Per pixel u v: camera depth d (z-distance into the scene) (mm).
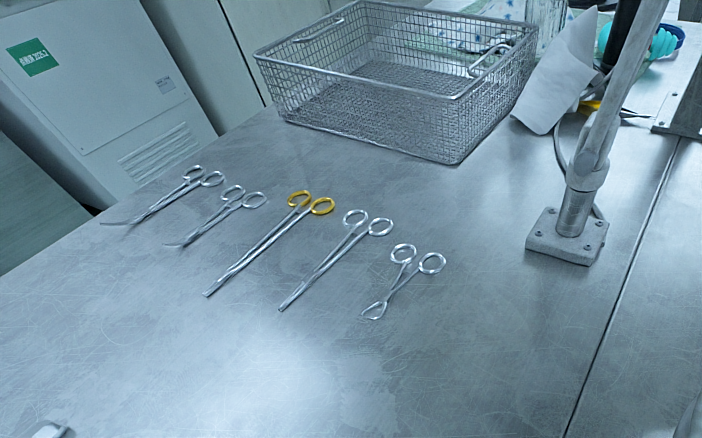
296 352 251
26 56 1150
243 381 240
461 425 220
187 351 254
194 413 229
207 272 294
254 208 336
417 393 232
